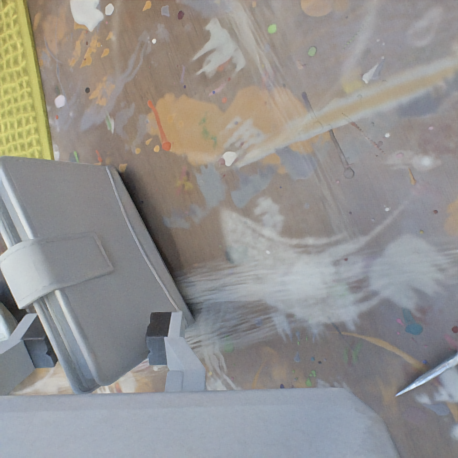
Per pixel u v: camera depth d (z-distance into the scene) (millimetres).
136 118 192
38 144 226
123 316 144
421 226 136
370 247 146
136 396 98
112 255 157
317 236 155
